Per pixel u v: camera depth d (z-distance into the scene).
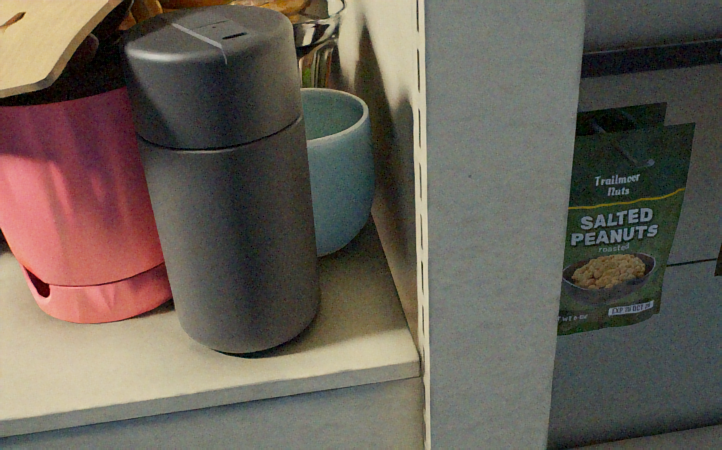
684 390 1.057
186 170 0.350
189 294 0.391
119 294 0.432
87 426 0.391
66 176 0.384
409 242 0.449
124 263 0.423
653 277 0.670
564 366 1.000
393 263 0.526
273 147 0.355
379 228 0.578
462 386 0.396
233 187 0.354
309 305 0.413
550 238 0.358
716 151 0.871
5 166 0.383
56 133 0.371
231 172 0.350
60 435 0.391
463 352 0.384
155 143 0.351
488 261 0.359
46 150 0.375
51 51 0.324
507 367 0.394
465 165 0.332
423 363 0.403
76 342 0.428
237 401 0.396
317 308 0.424
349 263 0.480
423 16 0.299
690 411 1.080
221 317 0.391
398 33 0.401
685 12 0.783
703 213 0.912
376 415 0.417
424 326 0.385
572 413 1.046
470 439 0.416
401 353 0.405
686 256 0.940
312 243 0.405
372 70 0.511
